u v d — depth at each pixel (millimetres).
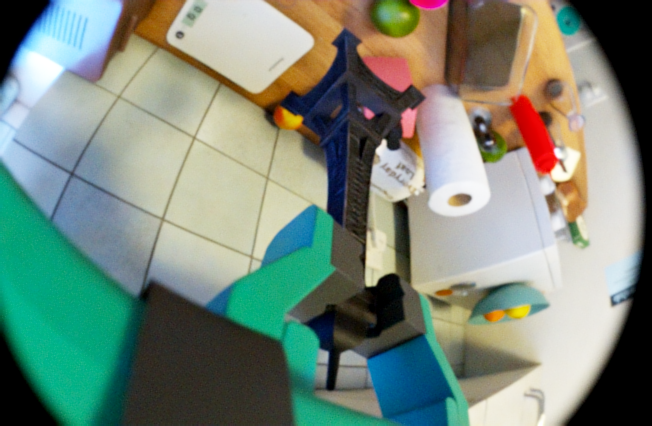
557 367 611
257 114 581
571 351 596
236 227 470
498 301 583
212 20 401
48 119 285
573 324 636
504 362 783
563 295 713
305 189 607
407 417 53
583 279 668
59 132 297
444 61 445
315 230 57
